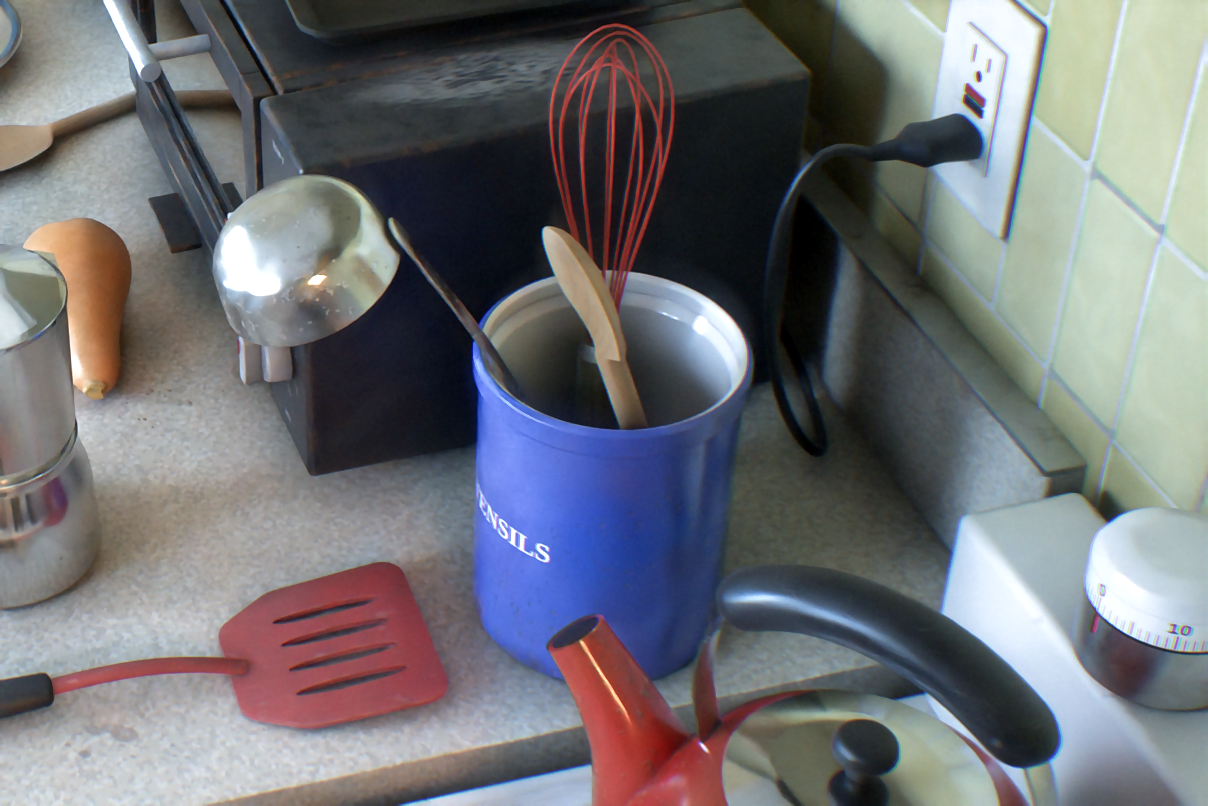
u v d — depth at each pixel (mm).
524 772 1046
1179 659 858
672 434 958
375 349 1125
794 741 828
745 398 981
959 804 799
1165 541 868
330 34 1125
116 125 1508
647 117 1077
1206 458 911
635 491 979
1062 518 970
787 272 1232
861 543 1115
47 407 1077
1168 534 871
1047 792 753
